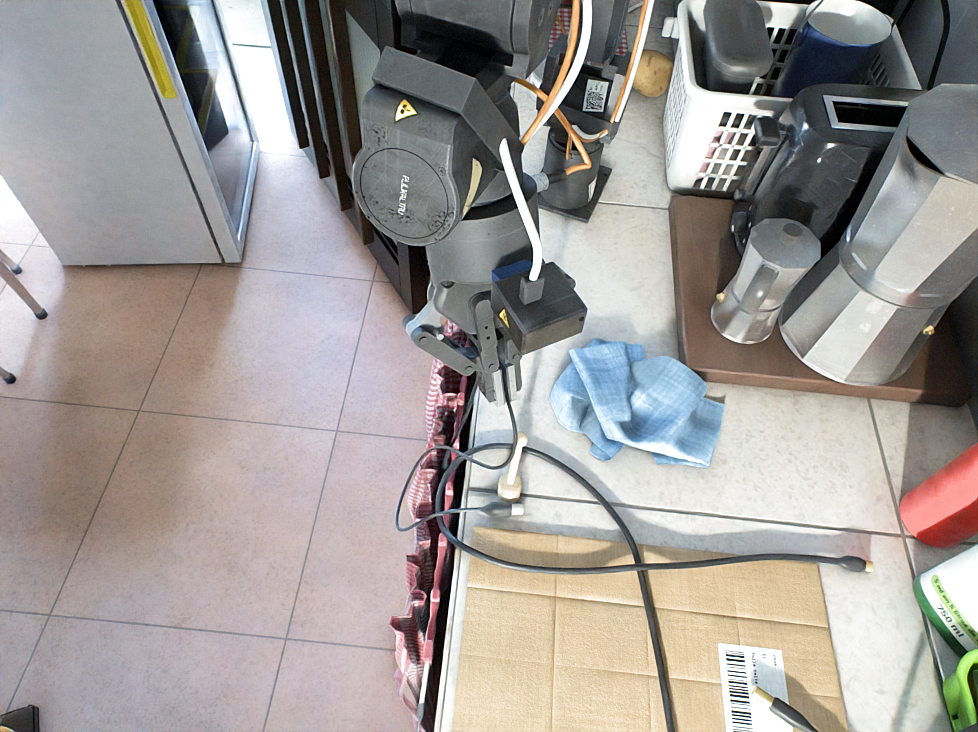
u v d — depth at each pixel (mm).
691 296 737
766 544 612
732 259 769
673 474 645
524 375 699
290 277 1857
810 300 672
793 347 700
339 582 1419
